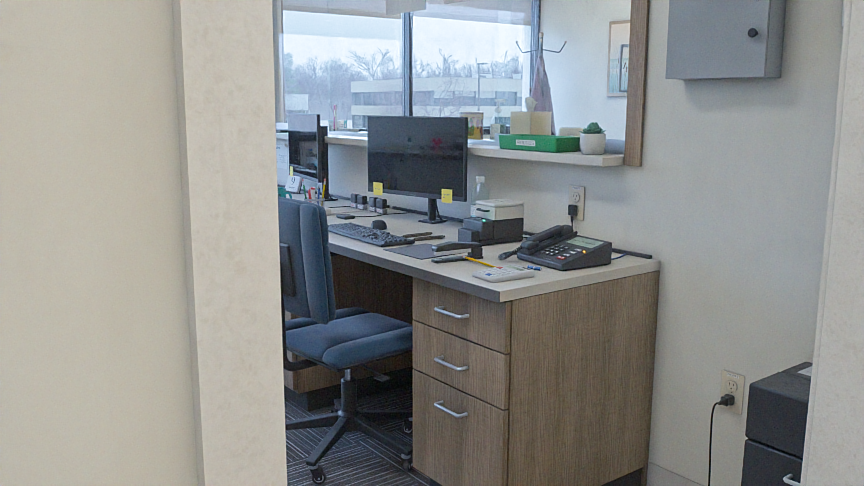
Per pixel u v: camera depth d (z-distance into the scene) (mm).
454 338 2187
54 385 394
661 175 2327
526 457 2123
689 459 2350
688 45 2113
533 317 2059
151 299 418
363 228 2822
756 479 1840
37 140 373
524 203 2815
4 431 382
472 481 2189
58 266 387
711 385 2262
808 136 1956
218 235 423
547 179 2710
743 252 2136
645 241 2400
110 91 390
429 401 2318
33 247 378
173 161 414
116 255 403
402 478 2575
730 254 2169
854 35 1070
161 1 398
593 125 2446
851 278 1109
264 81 426
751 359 2149
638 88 2344
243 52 416
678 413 2366
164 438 433
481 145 2960
